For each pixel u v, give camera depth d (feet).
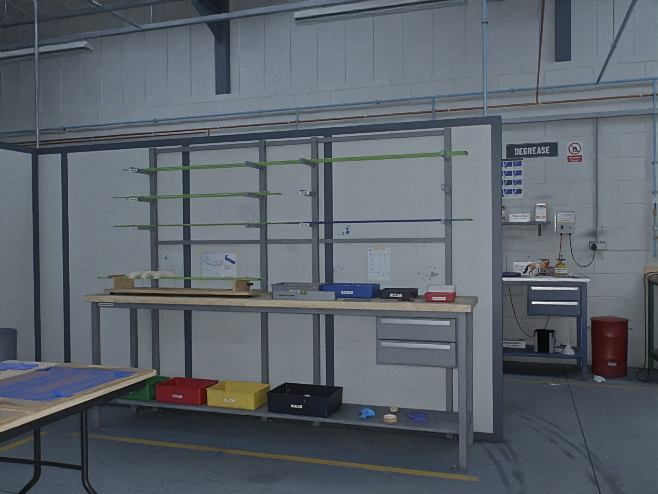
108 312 14.875
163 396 12.739
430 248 12.353
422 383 12.454
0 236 14.364
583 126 19.134
